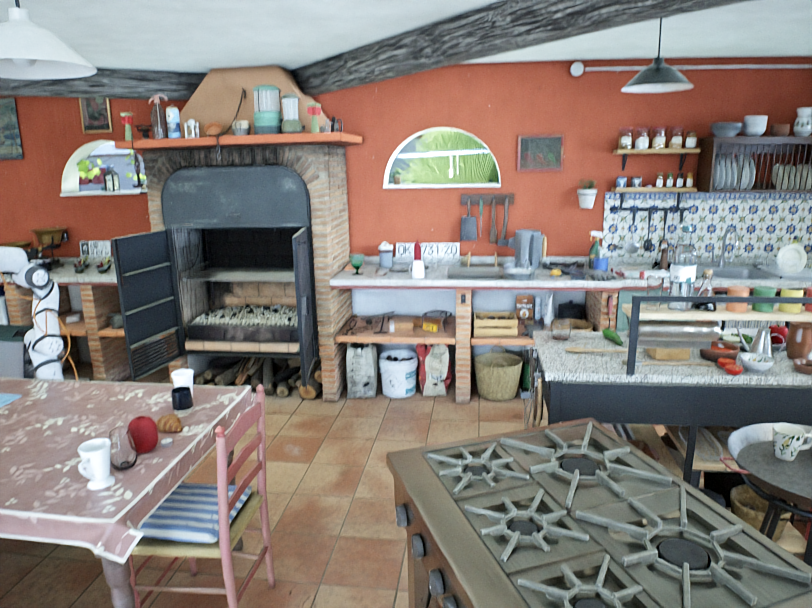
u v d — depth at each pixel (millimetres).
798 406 2084
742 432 1848
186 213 3956
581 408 2195
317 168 3781
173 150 3881
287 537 2661
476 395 4260
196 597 2282
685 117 4005
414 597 1747
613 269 4114
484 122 4193
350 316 4603
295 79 4207
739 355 2325
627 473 1561
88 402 2364
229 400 2353
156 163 3920
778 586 1121
